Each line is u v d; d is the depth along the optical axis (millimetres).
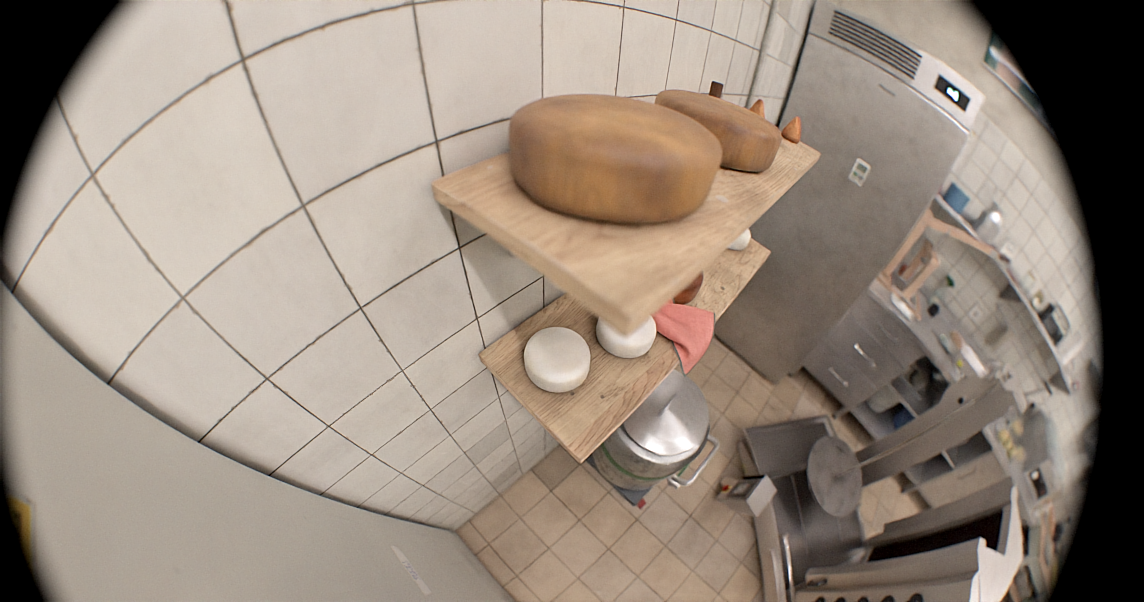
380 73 189
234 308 224
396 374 475
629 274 221
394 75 198
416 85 219
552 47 268
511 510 1454
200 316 196
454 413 683
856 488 1033
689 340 583
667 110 255
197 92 87
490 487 1290
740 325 1754
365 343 391
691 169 203
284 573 246
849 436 1575
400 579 515
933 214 837
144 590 66
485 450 962
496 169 314
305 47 128
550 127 209
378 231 306
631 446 1026
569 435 509
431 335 479
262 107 139
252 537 237
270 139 163
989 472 606
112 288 102
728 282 705
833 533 1087
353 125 209
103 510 65
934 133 385
